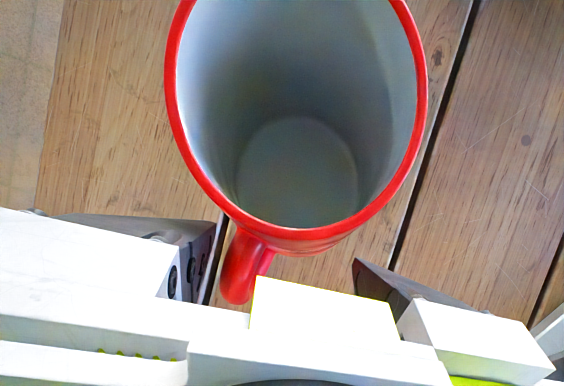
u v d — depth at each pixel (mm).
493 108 214
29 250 58
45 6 784
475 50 207
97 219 81
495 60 209
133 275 62
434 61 206
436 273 230
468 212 225
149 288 61
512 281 236
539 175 225
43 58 802
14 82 805
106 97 193
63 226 65
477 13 205
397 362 52
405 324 91
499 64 210
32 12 783
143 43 190
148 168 202
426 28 202
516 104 215
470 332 86
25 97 813
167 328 55
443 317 87
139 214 206
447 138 215
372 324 57
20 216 64
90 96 192
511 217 228
